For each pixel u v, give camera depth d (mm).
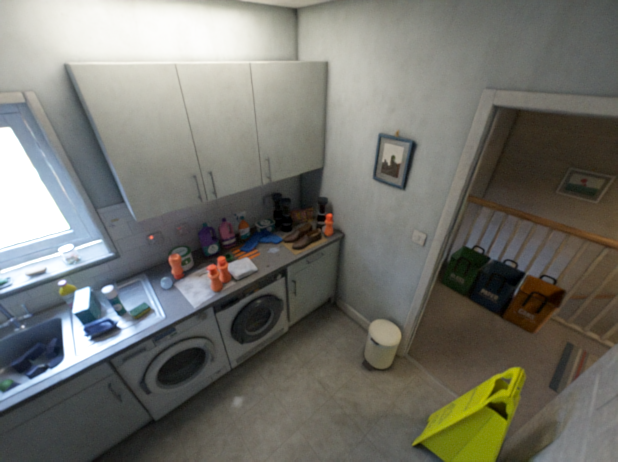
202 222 2022
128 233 1715
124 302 1638
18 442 1278
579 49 923
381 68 1491
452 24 1171
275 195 2238
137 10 1300
